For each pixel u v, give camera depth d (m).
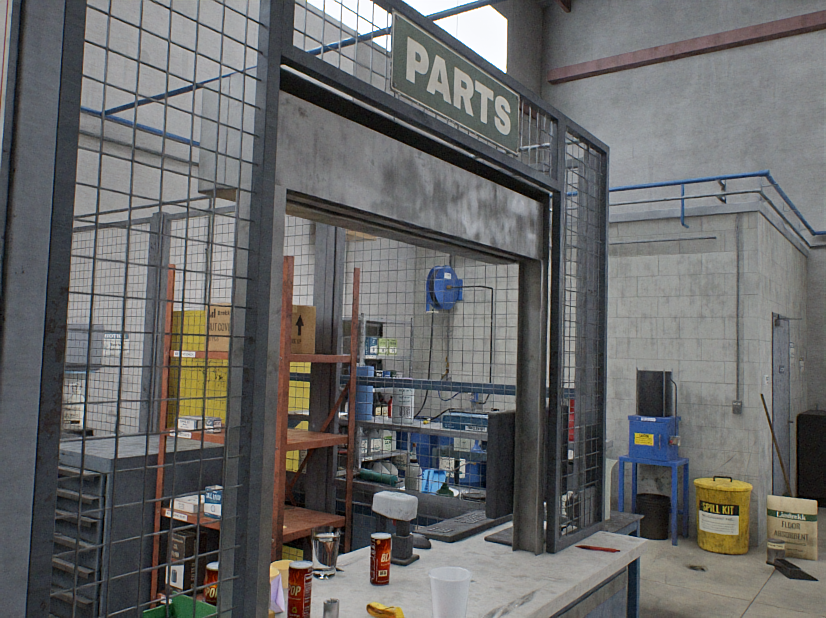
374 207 1.564
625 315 7.167
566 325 7.520
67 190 0.952
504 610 1.697
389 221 1.661
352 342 3.229
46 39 0.922
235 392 1.297
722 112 10.051
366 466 7.290
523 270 2.295
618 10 11.041
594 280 2.644
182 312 1.113
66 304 0.949
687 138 10.303
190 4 6.071
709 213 6.755
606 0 11.165
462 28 9.602
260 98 1.255
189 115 6.048
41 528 0.918
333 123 1.457
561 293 2.264
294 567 1.586
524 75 11.241
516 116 2.010
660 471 6.863
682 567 5.641
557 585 1.899
